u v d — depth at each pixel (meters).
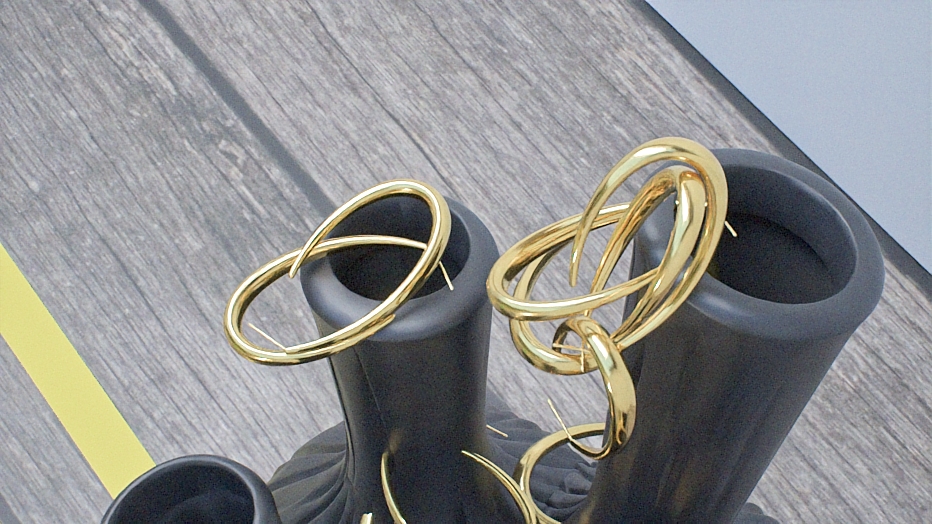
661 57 0.931
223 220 0.892
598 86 0.923
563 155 0.904
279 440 0.834
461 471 0.635
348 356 0.600
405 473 0.629
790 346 0.536
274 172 0.905
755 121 0.910
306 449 0.712
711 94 0.918
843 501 0.810
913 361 0.842
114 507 0.590
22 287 0.877
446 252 0.622
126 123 0.922
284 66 0.936
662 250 0.539
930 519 0.804
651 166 0.899
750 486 0.594
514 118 0.915
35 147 0.917
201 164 0.908
